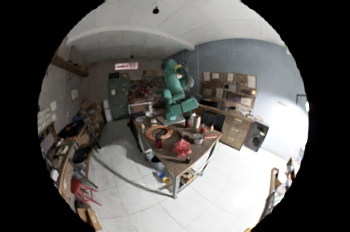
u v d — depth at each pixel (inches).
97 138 56.03
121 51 76.61
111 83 96.25
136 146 65.49
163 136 25.46
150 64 143.08
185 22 33.93
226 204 16.51
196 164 48.29
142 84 142.71
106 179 28.55
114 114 116.01
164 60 146.15
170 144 22.80
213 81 83.21
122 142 68.58
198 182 34.89
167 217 15.59
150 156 45.15
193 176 35.58
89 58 47.73
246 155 45.03
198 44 76.35
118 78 101.15
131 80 125.57
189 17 25.81
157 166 40.39
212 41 59.40
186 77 19.18
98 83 90.71
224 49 54.34
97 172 30.06
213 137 24.88
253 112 53.30
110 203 14.62
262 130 38.57
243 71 49.65
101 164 38.08
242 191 19.28
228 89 59.67
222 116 86.87
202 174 39.40
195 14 20.44
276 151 25.90
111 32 23.75
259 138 40.98
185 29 45.91
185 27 42.28
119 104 117.43
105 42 37.57
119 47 63.20
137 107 141.98
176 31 50.78
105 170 34.73
